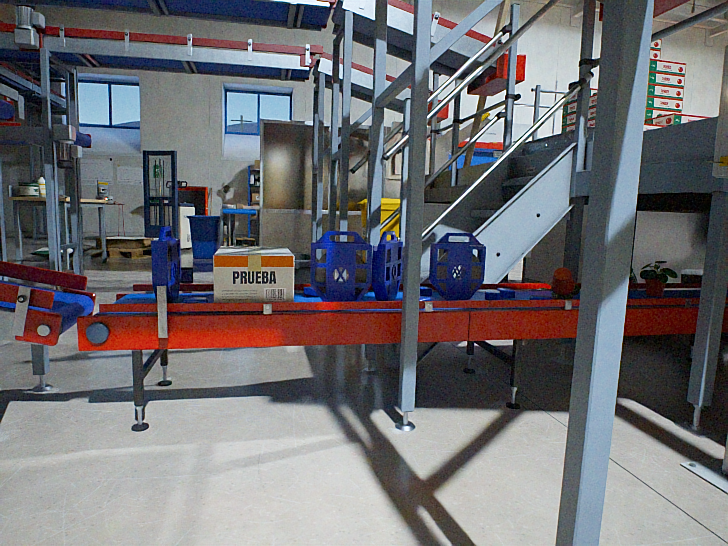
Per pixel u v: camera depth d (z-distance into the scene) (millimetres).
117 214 11177
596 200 714
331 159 3601
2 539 1095
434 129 4548
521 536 1175
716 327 1711
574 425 763
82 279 1964
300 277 3050
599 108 706
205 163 11422
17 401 1875
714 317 1703
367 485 1384
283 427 1740
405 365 1714
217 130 11376
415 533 1178
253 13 3228
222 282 1708
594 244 719
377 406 1955
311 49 4402
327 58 4452
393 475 1441
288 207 5759
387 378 2290
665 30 1926
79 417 1757
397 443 1644
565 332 1982
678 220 3961
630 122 676
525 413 1923
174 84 11047
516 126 12466
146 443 1584
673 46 13536
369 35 3475
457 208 3138
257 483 1376
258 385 2148
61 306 1739
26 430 1638
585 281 739
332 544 1130
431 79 12249
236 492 1328
